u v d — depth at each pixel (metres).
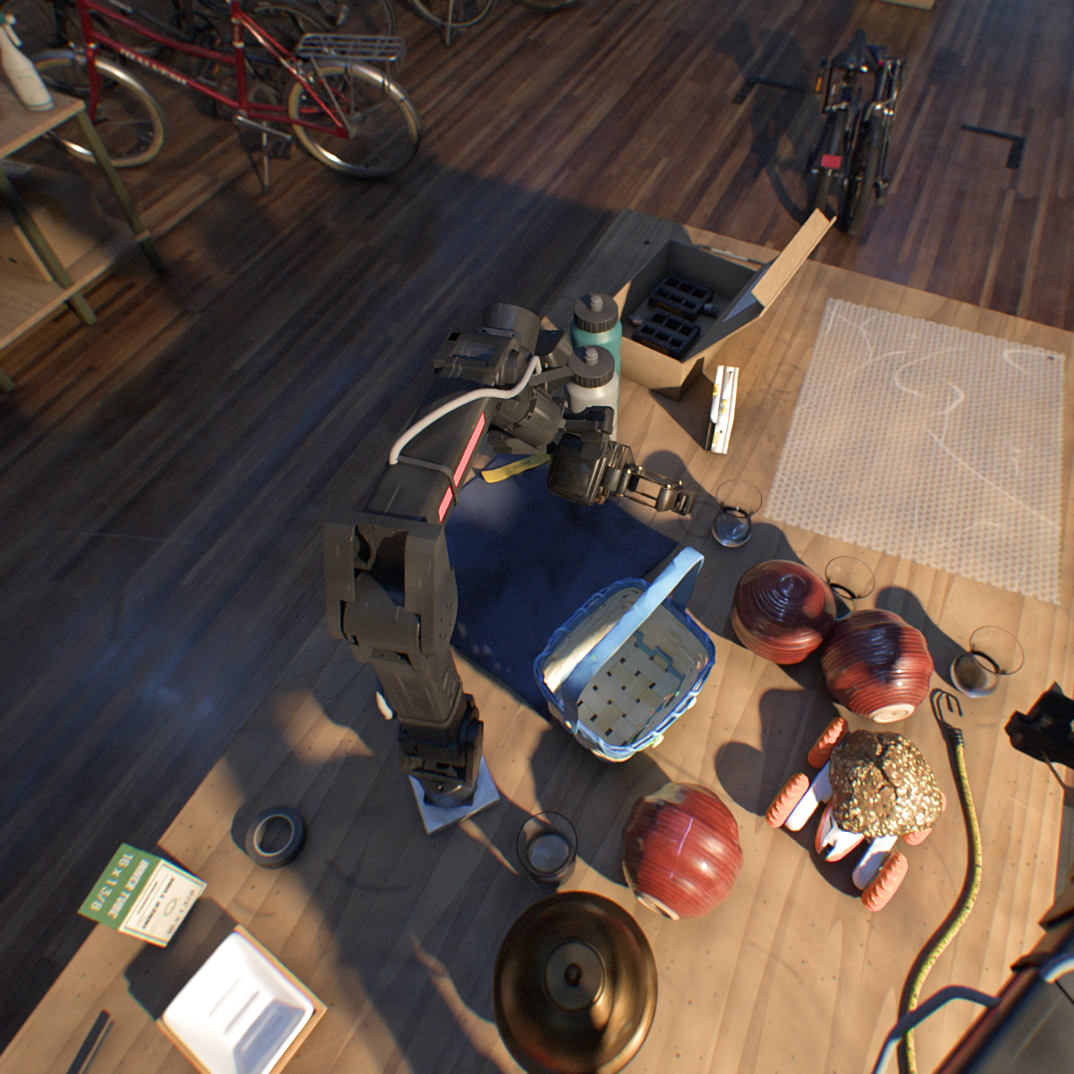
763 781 0.933
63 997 0.796
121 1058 0.767
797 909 0.853
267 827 0.893
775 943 0.833
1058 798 0.926
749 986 0.810
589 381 1.044
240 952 0.789
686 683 0.950
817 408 1.289
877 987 0.811
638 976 0.650
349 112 2.968
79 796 1.728
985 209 3.078
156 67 2.798
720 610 1.067
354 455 2.307
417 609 0.602
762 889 0.864
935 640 1.044
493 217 3.006
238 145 3.280
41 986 1.519
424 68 3.689
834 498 1.181
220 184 3.112
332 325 2.637
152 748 1.793
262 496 2.215
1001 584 1.097
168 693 1.870
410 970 0.814
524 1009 0.628
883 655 0.901
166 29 3.199
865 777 0.852
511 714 0.977
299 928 0.835
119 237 2.648
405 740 0.802
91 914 0.740
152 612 1.996
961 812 0.915
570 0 4.053
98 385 2.460
